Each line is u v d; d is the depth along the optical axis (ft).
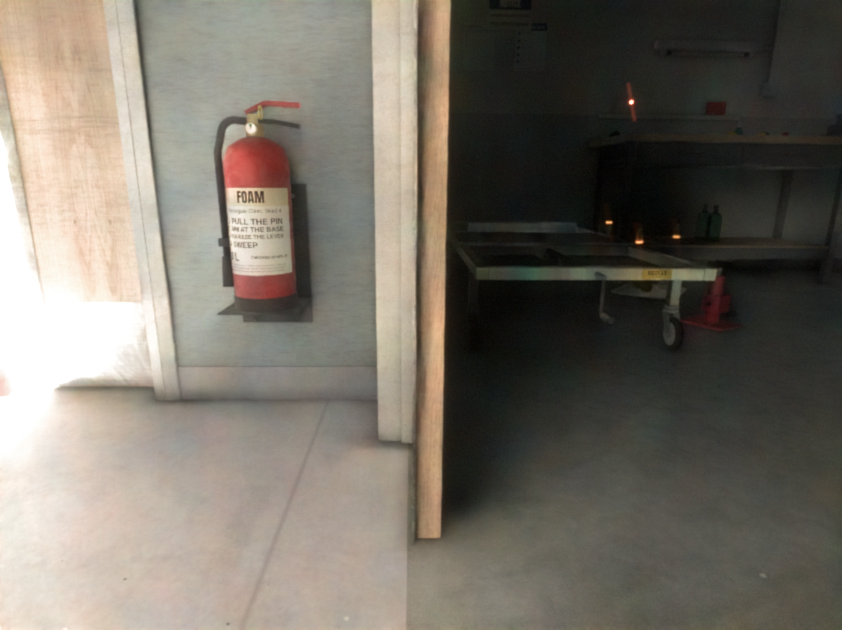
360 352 4.721
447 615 2.412
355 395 4.815
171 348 4.631
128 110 4.115
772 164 10.541
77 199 4.552
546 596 2.528
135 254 4.688
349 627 2.342
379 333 3.825
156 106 4.147
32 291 4.738
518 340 6.699
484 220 12.212
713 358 6.054
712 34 11.278
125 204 4.573
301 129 4.217
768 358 6.067
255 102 4.157
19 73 4.280
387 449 3.924
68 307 4.796
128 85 4.067
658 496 3.351
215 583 2.592
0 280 7.042
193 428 4.230
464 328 7.237
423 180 2.400
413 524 2.815
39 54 4.247
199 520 3.077
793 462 3.772
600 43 11.278
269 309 4.031
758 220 12.351
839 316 8.078
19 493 3.321
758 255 10.631
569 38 11.239
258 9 3.985
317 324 4.644
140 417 4.419
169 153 4.242
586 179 12.019
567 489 3.423
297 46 4.058
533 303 8.797
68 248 4.661
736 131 11.386
